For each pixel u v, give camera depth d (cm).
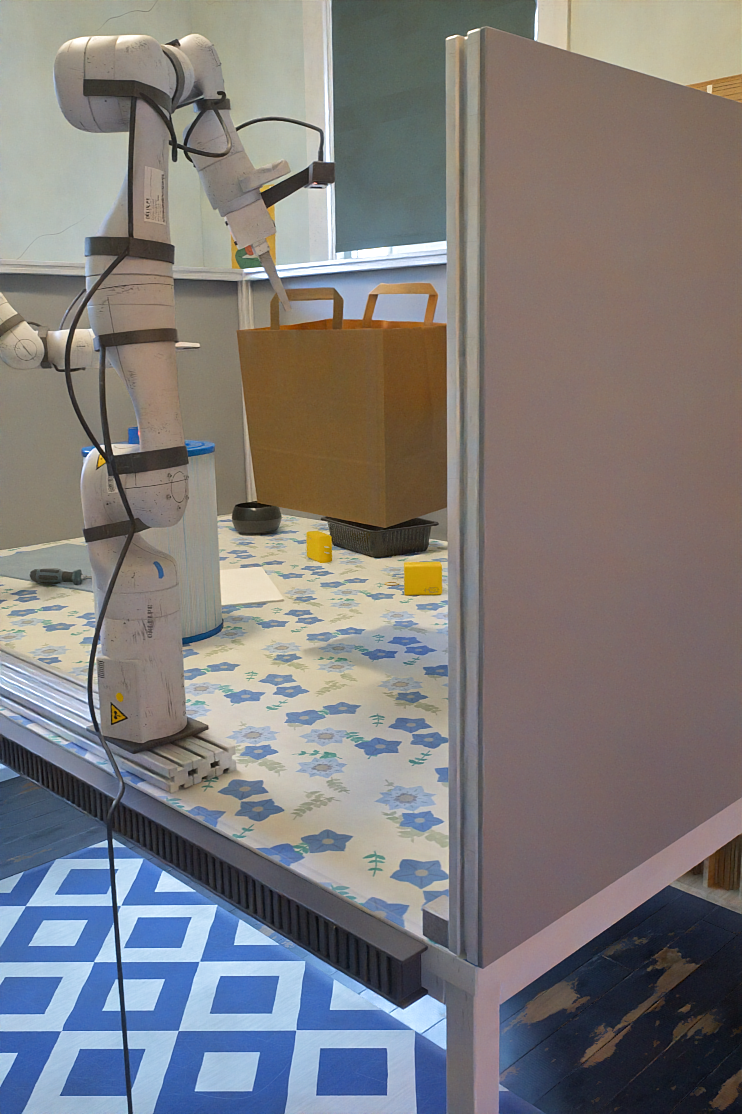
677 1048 180.6
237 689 145.5
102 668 117.5
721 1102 167.7
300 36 365.3
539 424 75.7
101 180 390.8
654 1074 174.4
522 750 79.7
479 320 70.3
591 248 77.2
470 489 73.2
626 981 199.6
